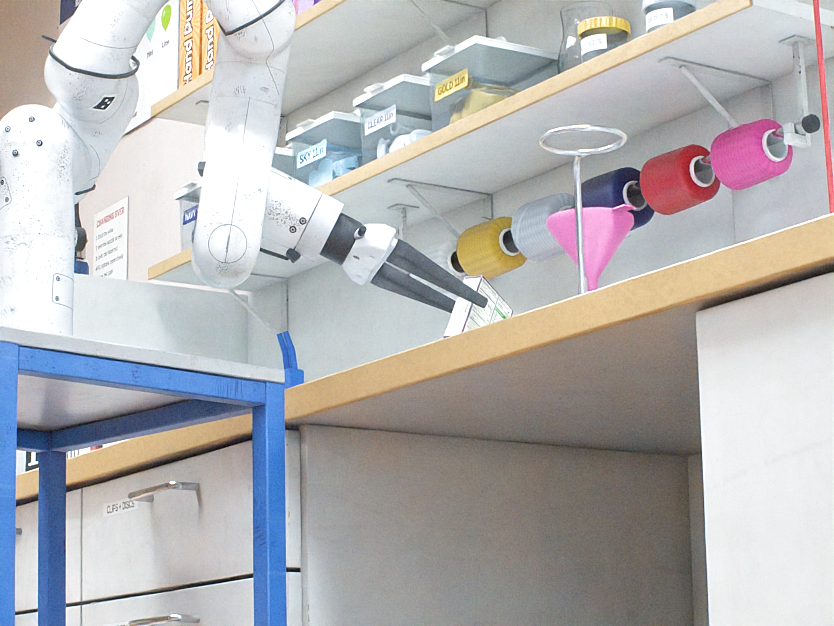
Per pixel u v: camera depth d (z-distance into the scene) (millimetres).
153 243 4092
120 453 2659
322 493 2319
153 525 2589
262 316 3647
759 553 1649
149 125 4172
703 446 1723
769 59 2497
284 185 2301
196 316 3636
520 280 2997
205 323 3643
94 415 2381
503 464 2470
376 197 3087
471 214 3123
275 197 2292
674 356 1984
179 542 2522
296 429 2370
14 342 1968
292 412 2287
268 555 2144
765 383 1667
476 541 2425
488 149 2856
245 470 2397
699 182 2526
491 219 2920
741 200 2606
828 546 1583
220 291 3675
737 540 1674
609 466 2562
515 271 3010
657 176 2550
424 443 2412
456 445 2437
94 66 2279
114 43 2288
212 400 2152
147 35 4219
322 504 2317
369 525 2346
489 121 2729
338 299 3430
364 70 3422
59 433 2470
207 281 2311
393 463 2382
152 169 4135
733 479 1686
